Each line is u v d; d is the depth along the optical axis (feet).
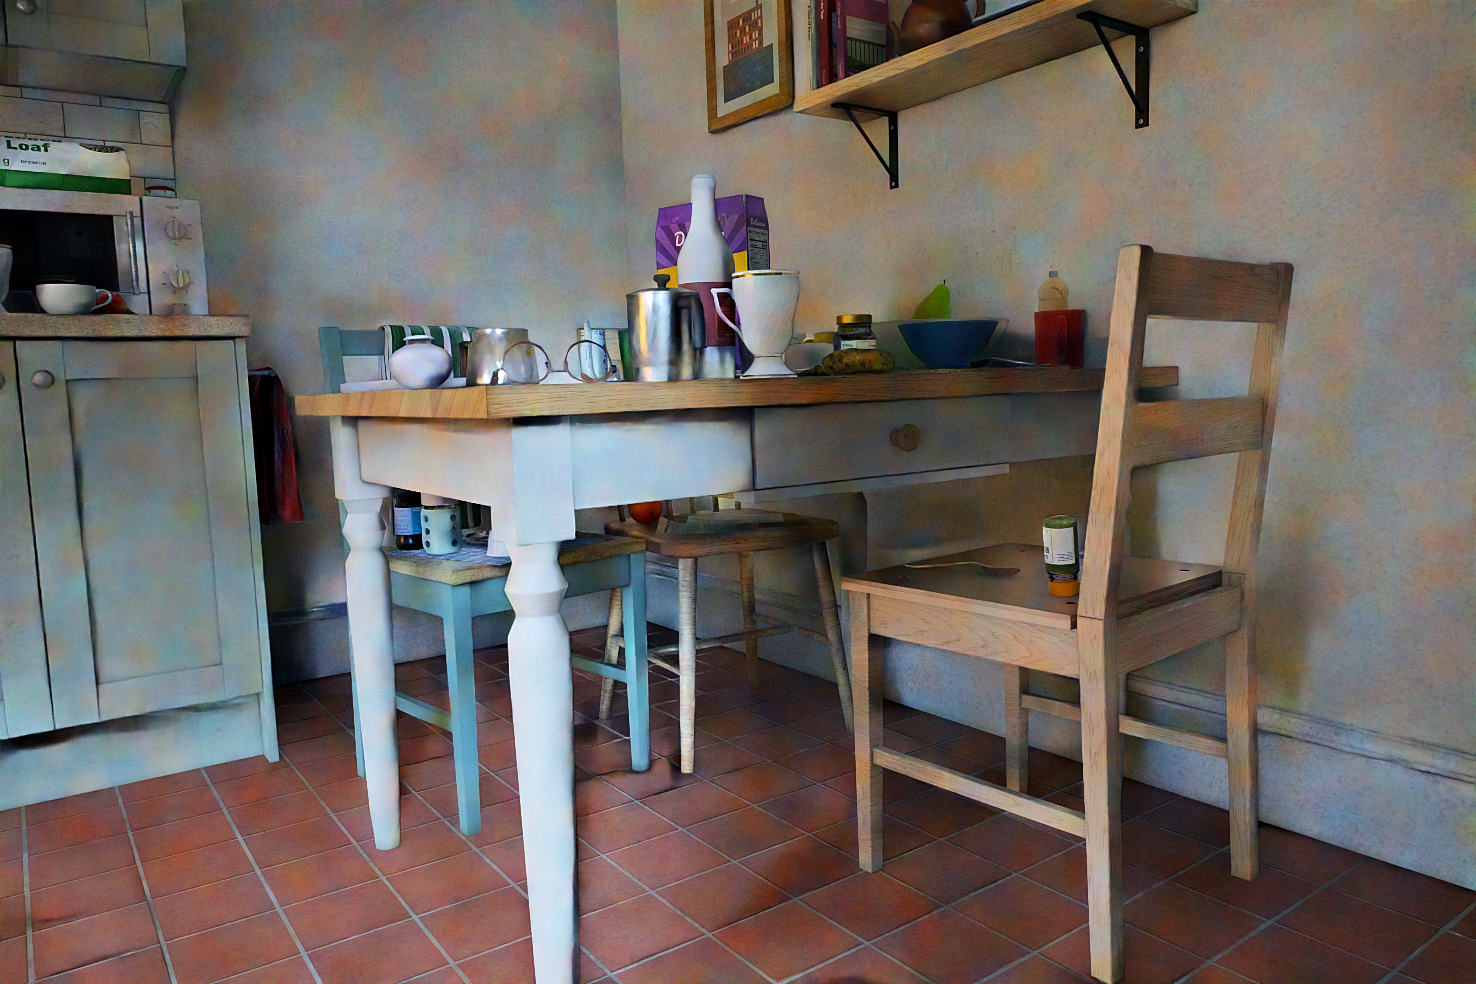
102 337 6.142
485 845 5.516
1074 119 6.075
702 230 4.607
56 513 6.062
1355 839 5.050
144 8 6.983
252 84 8.328
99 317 6.015
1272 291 4.443
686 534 6.656
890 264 7.422
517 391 3.295
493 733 7.331
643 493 3.805
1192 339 5.596
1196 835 5.345
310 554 8.834
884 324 5.885
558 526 3.559
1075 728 6.365
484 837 5.612
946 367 4.962
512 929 4.639
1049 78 6.191
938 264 7.047
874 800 5.010
